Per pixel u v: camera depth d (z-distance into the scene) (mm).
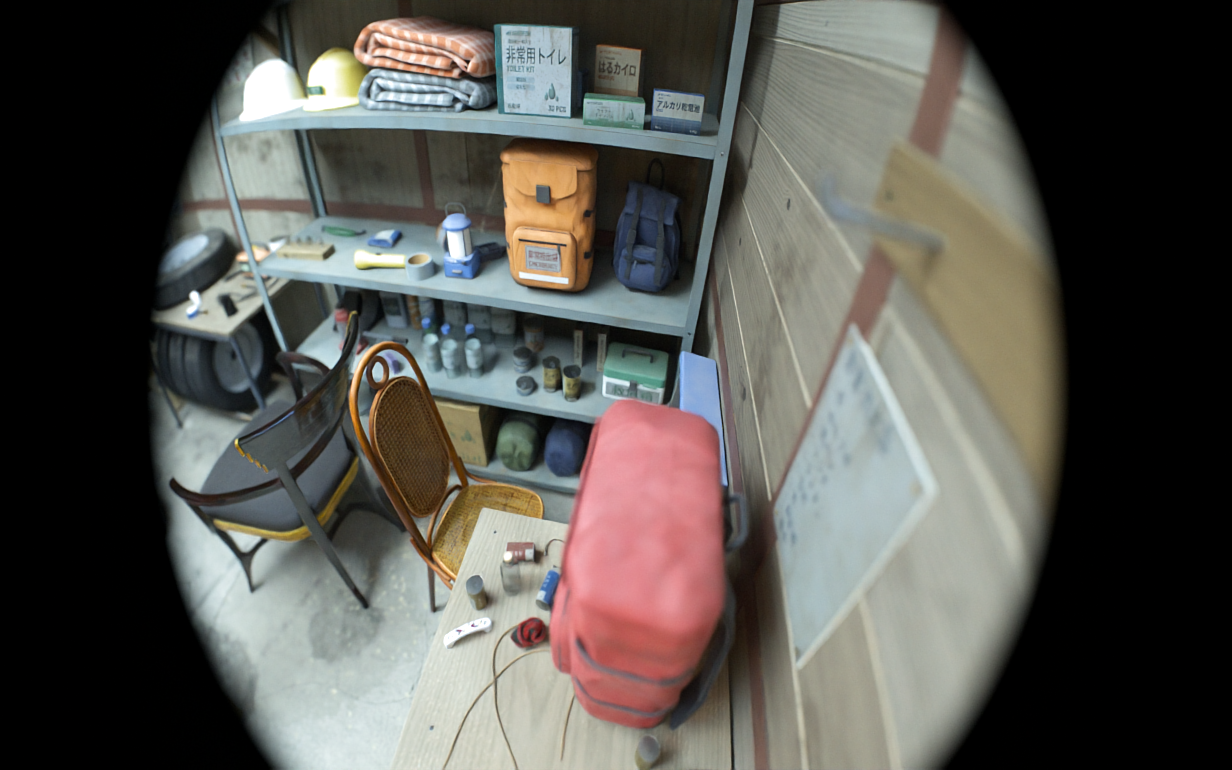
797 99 734
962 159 290
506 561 771
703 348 1604
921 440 325
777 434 684
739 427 934
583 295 1451
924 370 332
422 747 626
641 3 1262
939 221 292
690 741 666
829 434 487
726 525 631
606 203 1643
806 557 505
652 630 436
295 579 1568
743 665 694
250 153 1701
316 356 1758
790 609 529
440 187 1700
